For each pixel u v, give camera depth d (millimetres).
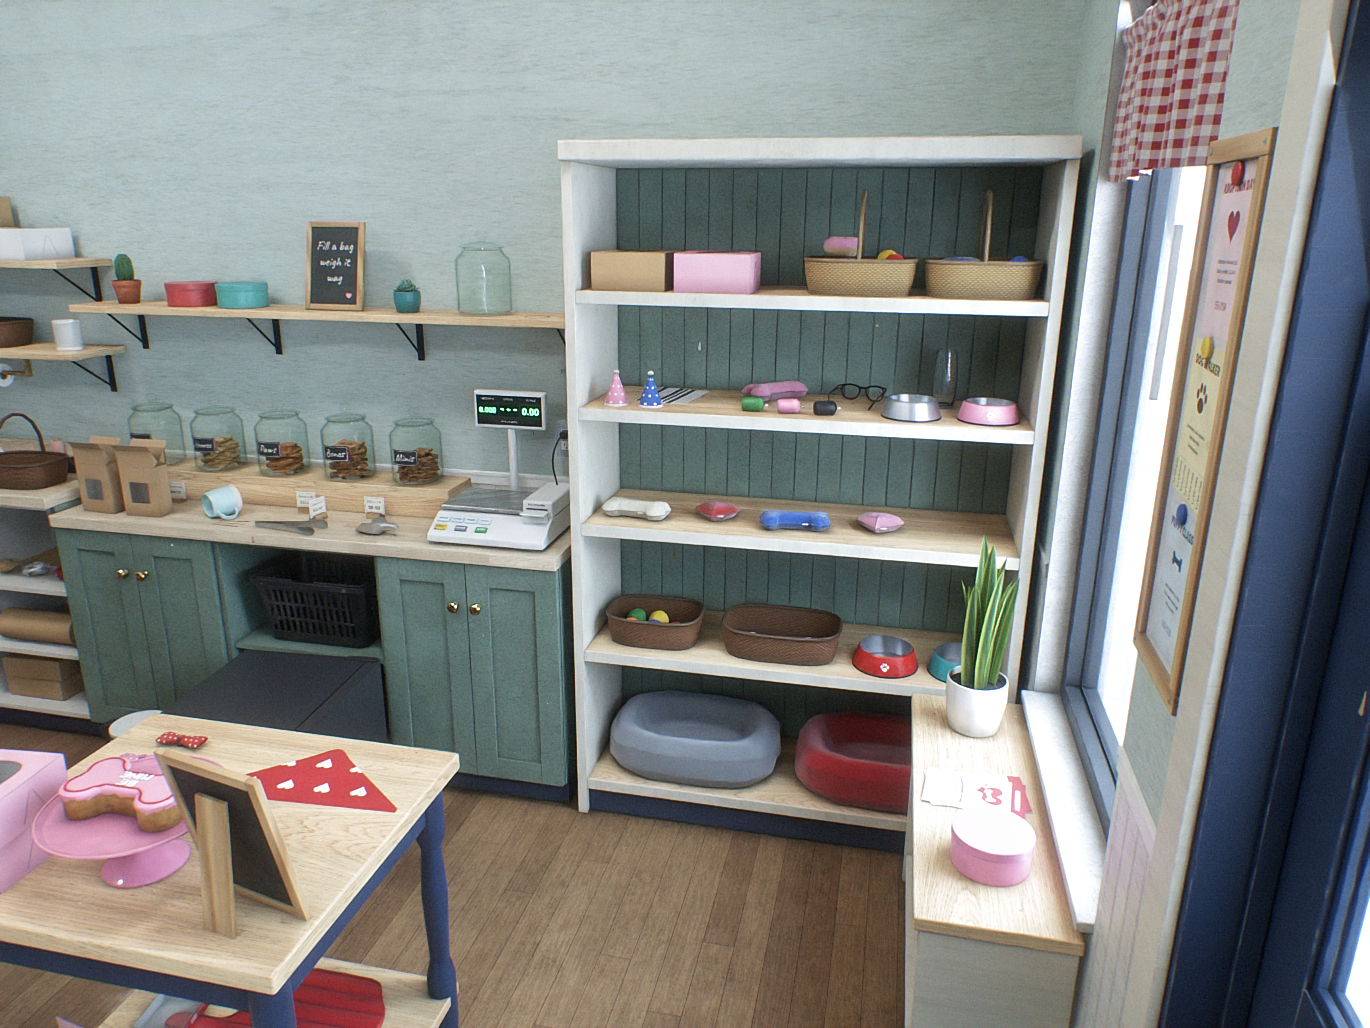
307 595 3410
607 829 2978
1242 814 1183
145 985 1468
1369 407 1016
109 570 3200
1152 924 1309
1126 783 1543
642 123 2841
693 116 2804
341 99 3021
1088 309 2255
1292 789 1149
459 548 2882
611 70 2818
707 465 3071
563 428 3110
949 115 2655
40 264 3143
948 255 2736
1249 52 1226
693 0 2716
